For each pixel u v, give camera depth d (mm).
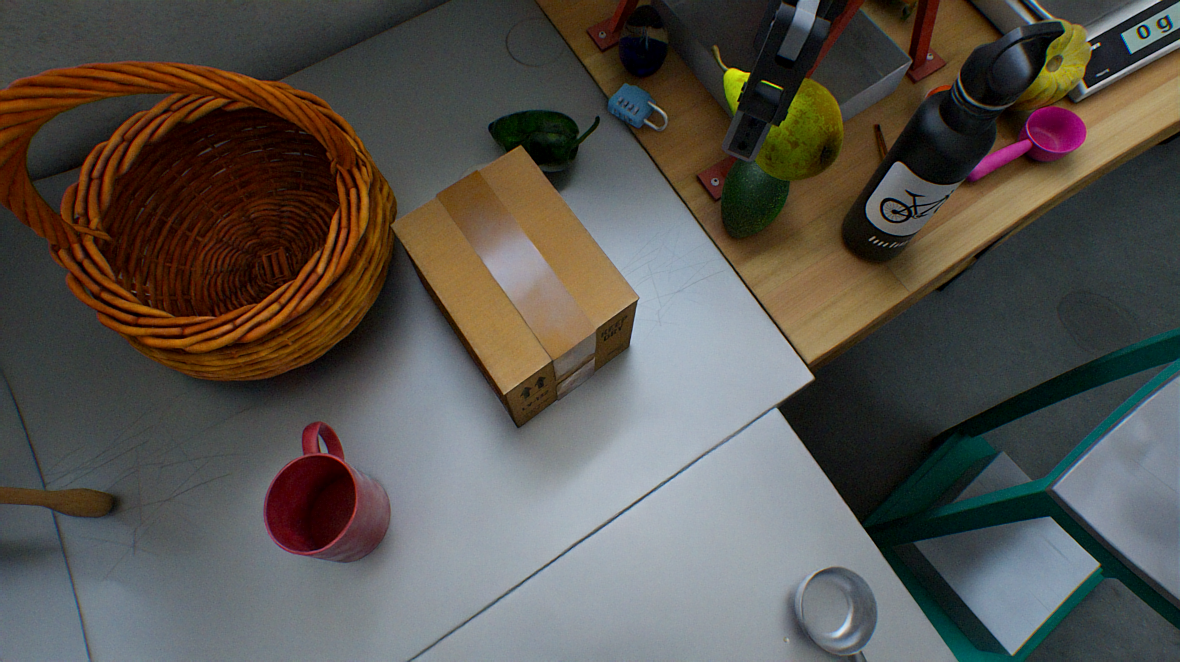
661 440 659
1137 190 1847
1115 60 811
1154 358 991
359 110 804
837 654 558
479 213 613
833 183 774
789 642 594
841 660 589
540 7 872
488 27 855
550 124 726
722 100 802
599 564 616
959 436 1448
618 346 664
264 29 768
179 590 603
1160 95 821
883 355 1661
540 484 642
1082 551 1253
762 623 600
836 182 774
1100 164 788
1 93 459
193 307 706
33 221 537
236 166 729
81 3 663
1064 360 1662
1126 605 1460
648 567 616
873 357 1658
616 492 640
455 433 659
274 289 701
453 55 837
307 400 670
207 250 714
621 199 763
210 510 629
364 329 699
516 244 602
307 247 721
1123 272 1754
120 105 748
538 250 601
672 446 657
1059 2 815
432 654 587
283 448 652
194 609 598
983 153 562
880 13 873
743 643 593
